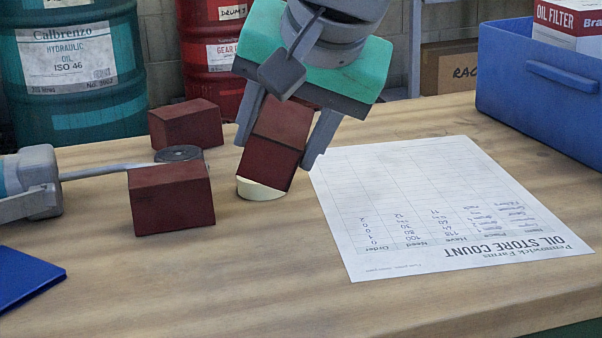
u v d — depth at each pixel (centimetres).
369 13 43.5
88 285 55.4
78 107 259.4
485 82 88.3
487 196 67.0
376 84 48.5
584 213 62.8
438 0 289.8
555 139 76.5
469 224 61.8
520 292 51.4
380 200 67.3
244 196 69.4
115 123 268.9
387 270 55.2
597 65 68.2
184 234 62.8
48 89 255.3
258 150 59.3
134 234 63.3
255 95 54.3
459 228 61.2
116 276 56.5
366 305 50.8
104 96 262.2
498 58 84.6
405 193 68.6
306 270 55.9
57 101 256.5
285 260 57.6
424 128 86.3
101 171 69.7
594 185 68.3
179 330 49.1
